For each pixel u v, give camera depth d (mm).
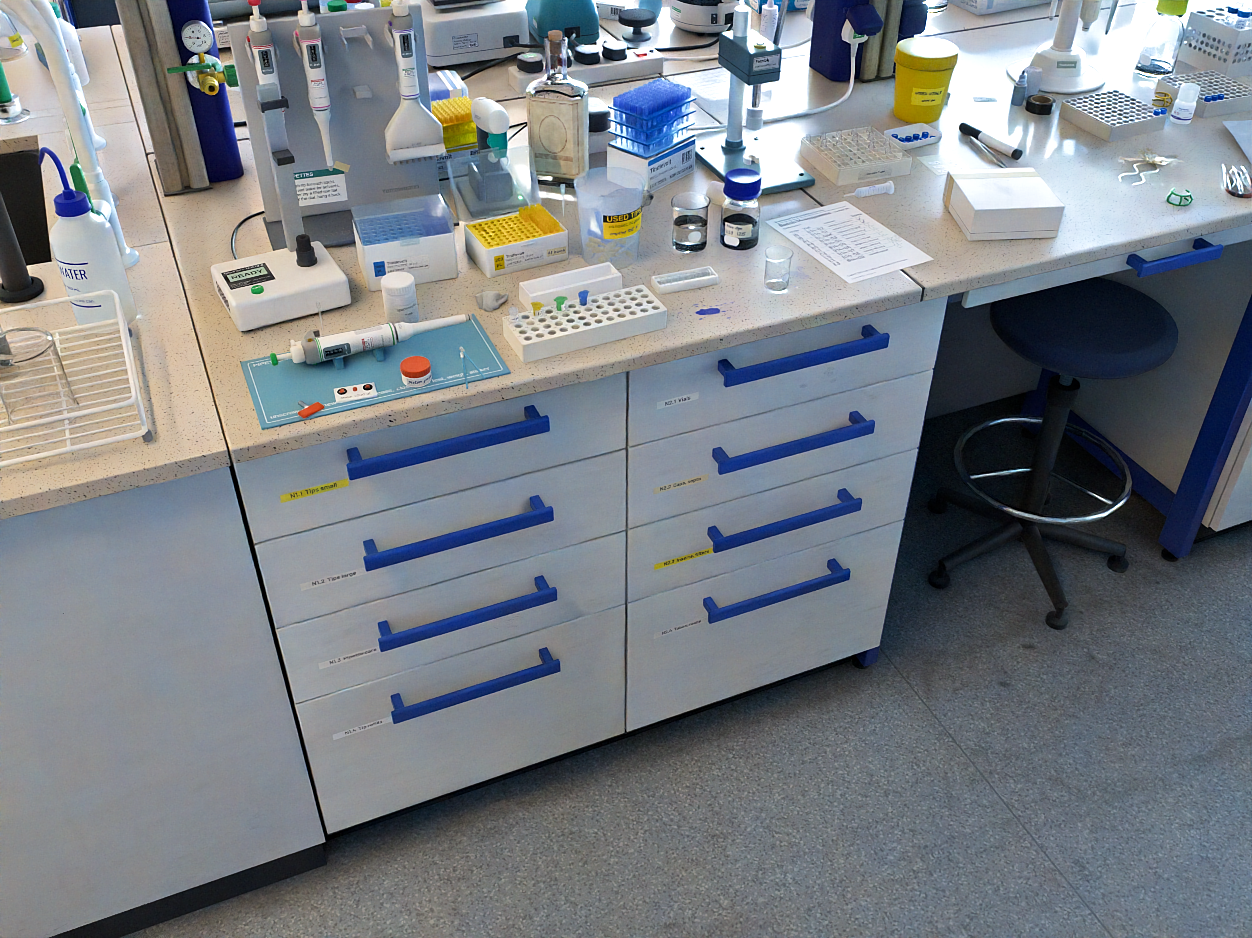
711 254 1701
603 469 1640
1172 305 2388
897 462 1889
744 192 1654
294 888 1907
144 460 1317
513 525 1577
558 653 1824
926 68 2004
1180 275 2351
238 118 2068
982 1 2522
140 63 1707
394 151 1705
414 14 1650
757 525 1840
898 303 1629
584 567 1738
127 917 1819
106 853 1680
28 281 1583
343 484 1476
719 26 2403
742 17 1813
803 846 1975
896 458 1882
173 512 1401
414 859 1949
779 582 1945
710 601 1882
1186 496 2435
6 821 1572
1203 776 2095
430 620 1673
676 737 2150
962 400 2697
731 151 1938
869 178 1894
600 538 1718
